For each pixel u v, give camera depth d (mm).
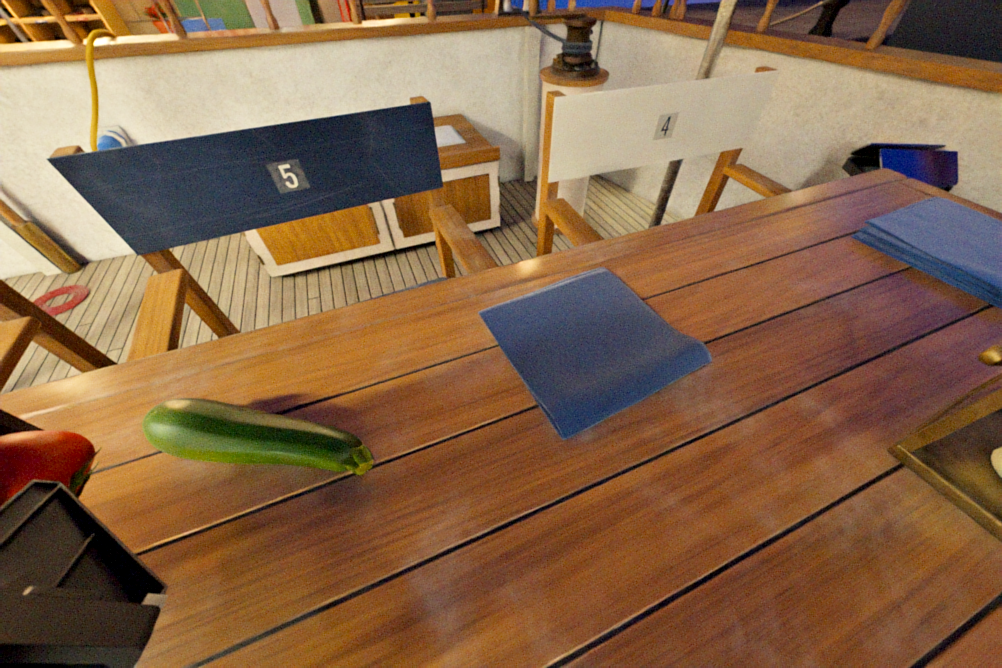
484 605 254
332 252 1596
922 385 376
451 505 299
